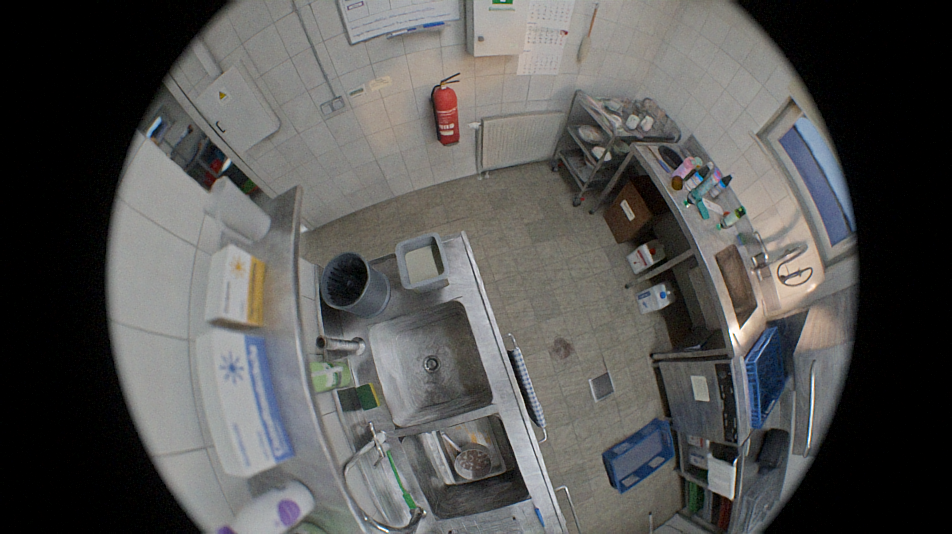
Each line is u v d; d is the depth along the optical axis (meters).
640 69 1.169
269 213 0.382
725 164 0.967
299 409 0.274
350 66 0.818
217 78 0.358
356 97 1.012
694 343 1.385
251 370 0.244
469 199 2.043
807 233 0.447
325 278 0.716
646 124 1.206
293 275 0.344
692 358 1.166
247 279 0.289
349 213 2.001
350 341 0.748
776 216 0.679
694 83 0.859
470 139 1.701
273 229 0.369
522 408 0.756
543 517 0.617
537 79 1.267
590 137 1.532
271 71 0.578
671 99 1.143
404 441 0.738
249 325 0.284
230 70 0.367
